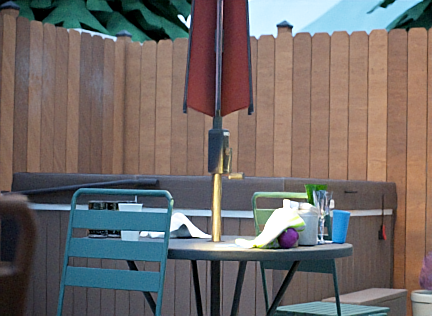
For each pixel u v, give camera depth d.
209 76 3.977
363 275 6.530
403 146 7.127
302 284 5.665
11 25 6.812
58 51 7.299
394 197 7.011
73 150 7.475
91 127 7.681
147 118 7.993
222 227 5.563
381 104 7.201
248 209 5.480
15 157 6.868
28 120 6.993
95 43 7.717
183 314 5.652
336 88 7.344
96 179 5.894
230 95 3.980
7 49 6.778
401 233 7.119
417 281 7.062
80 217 3.581
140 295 5.771
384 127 7.188
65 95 7.382
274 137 7.536
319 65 7.401
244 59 3.963
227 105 3.984
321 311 4.580
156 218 3.488
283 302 5.432
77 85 7.514
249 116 7.625
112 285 3.475
